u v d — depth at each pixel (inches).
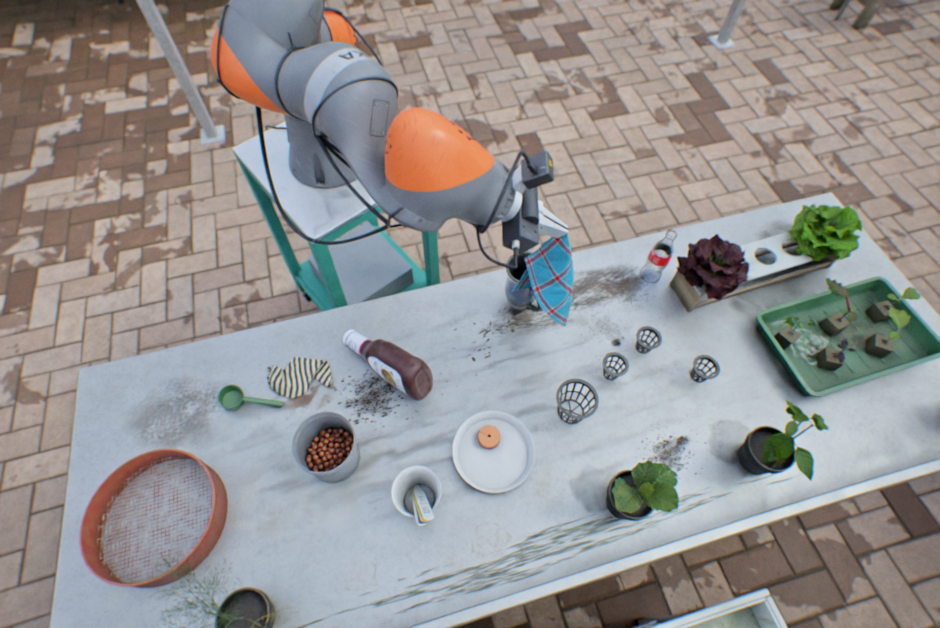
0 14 135.90
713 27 133.03
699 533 38.28
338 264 80.53
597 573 36.95
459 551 41.29
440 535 41.89
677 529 42.04
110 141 112.67
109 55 127.89
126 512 42.14
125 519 42.58
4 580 70.49
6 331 89.33
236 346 50.41
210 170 108.12
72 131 114.18
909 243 98.20
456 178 29.03
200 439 45.86
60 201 104.02
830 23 133.60
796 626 67.39
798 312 51.89
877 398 47.60
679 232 57.26
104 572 39.51
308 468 43.12
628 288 53.57
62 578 40.52
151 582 38.28
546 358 49.69
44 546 72.45
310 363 48.72
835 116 115.97
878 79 122.23
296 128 55.54
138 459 42.71
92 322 90.13
